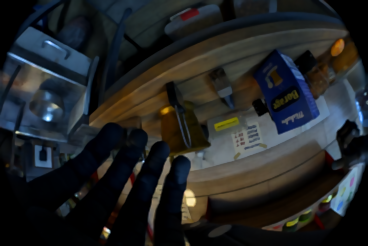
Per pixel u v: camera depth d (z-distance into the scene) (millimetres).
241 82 223
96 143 69
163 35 597
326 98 309
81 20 288
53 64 146
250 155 498
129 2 474
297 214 176
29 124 147
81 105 254
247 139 503
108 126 73
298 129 387
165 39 628
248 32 114
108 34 520
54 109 237
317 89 160
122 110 222
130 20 430
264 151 470
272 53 138
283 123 147
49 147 235
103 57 676
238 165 513
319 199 138
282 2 310
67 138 306
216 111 374
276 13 113
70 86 222
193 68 159
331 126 272
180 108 182
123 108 216
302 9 192
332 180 141
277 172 413
